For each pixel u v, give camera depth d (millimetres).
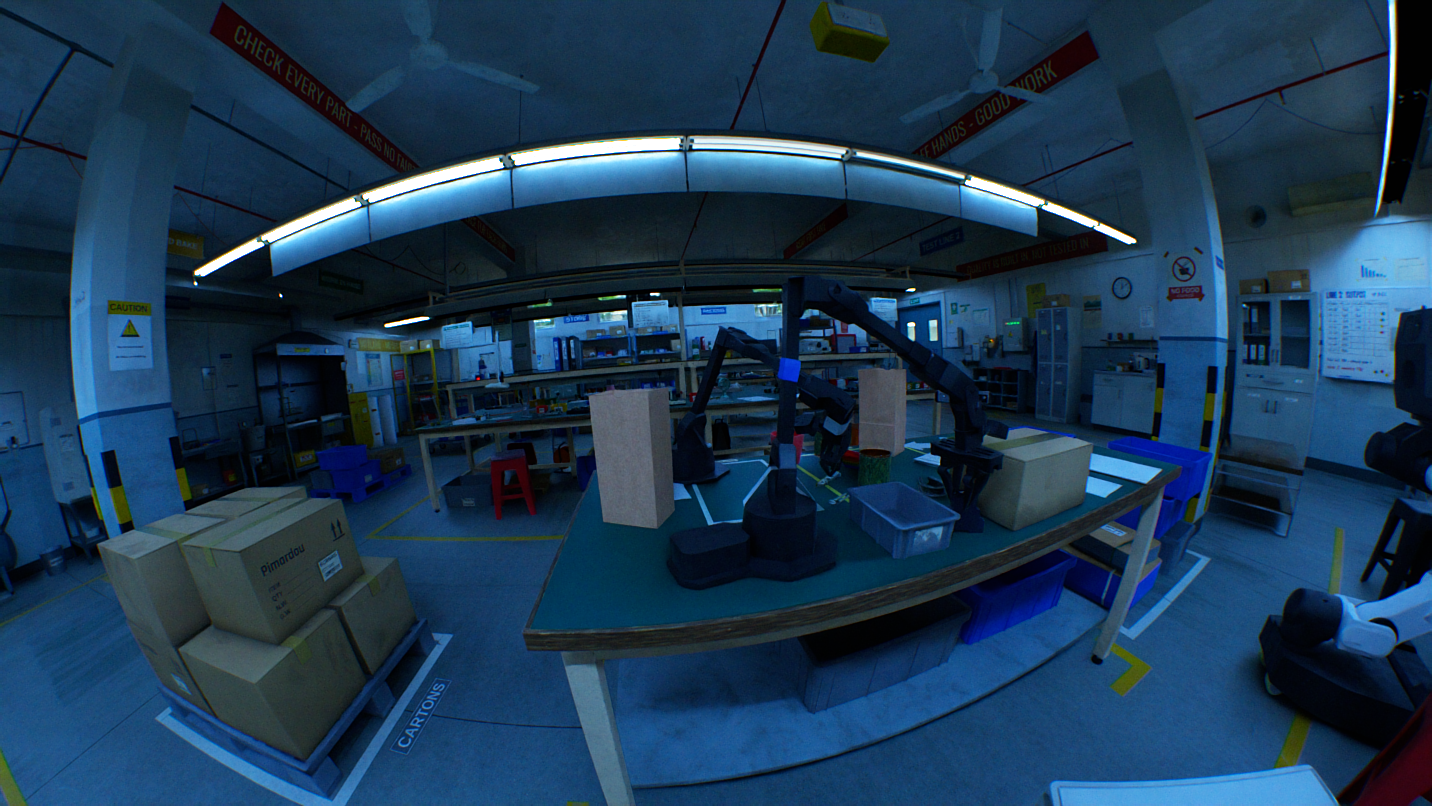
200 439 2795
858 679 739
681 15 1580
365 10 1029
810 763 732
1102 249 2935
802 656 772
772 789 677
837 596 451
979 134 2031
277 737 509
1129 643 631
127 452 641
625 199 4519
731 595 491
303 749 531
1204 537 811
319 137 1611
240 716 499
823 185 2315
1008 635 787
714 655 1021
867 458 794
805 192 2332
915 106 2240
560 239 5801
